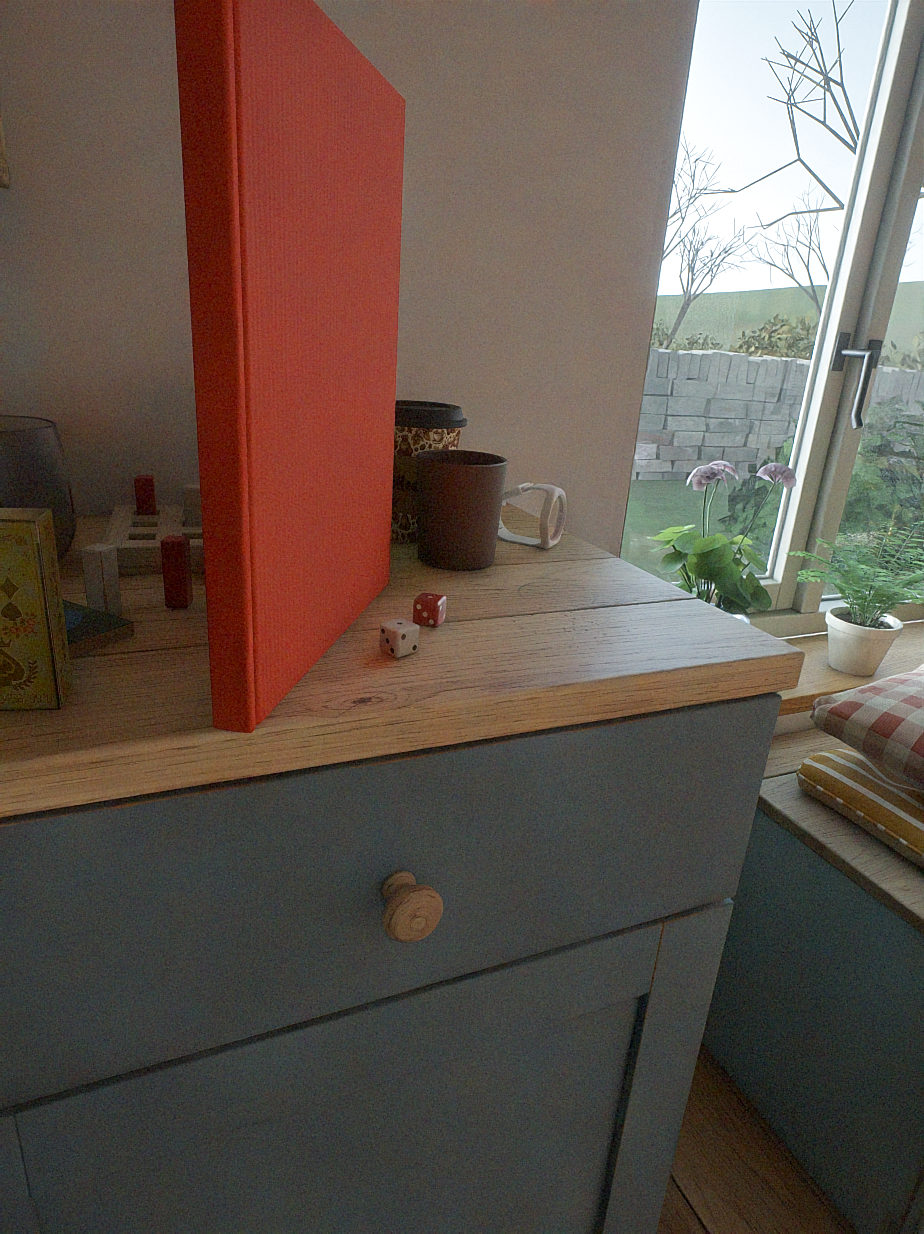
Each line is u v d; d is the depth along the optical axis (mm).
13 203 617
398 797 425
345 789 409
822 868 978
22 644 364
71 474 702
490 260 785
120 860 372
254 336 320
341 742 397
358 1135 520
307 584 418
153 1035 416
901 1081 900
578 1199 659
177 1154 463
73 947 378
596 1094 615
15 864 352
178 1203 477
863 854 946
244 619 349
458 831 450
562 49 741
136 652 450
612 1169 654
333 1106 501
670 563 1139
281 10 308
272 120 312
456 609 548
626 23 757
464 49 707
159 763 362
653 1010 591
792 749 1179
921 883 902
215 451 324
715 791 530
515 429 861
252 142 298
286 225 337
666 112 804
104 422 697
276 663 389
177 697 399
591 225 814
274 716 387
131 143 634
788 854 1027
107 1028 402
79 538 648
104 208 642
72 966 382
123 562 564
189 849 385
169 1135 445
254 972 428
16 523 345
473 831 455
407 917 415
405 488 676
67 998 387
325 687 421
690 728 498
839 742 1210
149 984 403
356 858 428
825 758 1063
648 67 780
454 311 788
